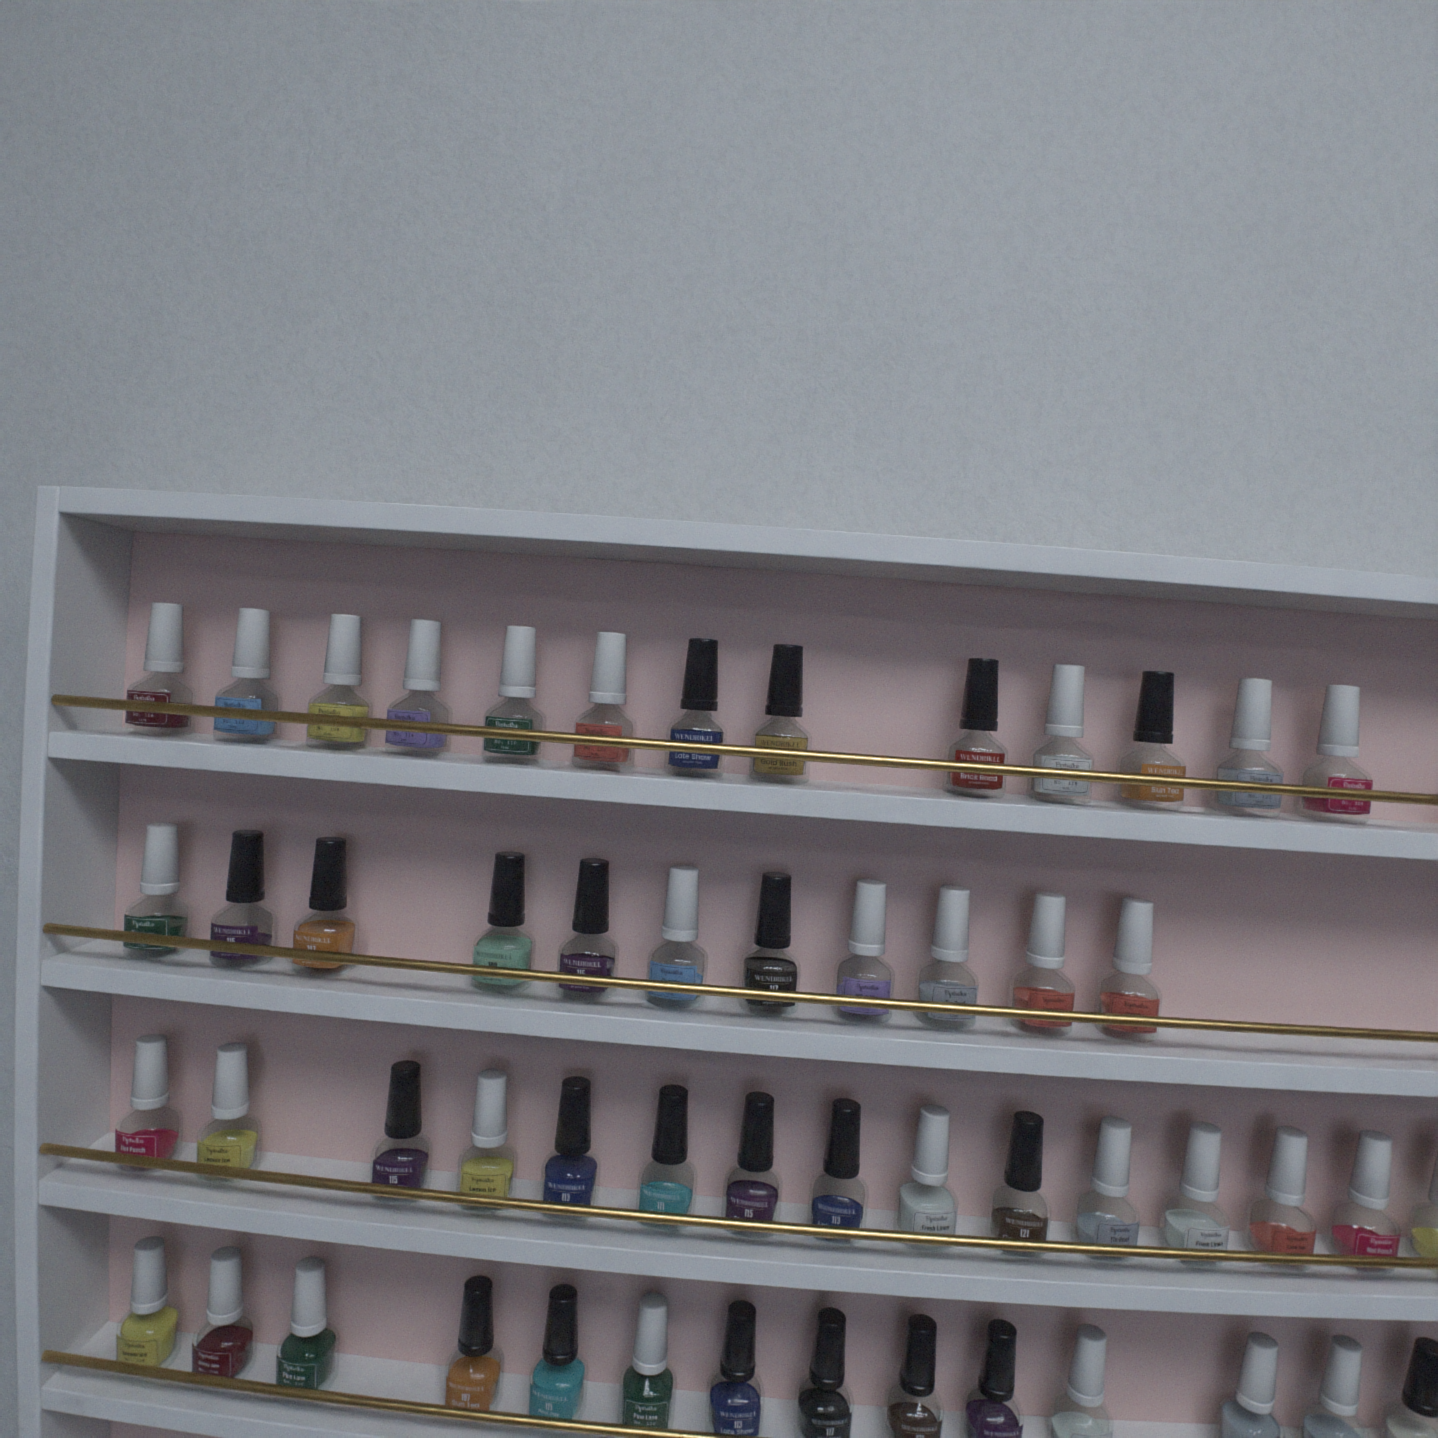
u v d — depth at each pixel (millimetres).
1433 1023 519
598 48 528
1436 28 512
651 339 531
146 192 538
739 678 526
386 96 532
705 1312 536
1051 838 523
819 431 530
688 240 529
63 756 478
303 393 538
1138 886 522
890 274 526
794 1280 473
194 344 540
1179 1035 498
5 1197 558
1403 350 518
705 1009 494
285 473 540
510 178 531
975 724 487
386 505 467
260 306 538
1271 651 516
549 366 533
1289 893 519
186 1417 486
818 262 527
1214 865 520
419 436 537
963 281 525
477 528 466
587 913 496
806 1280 473
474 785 472
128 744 477
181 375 540
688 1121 534
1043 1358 531
